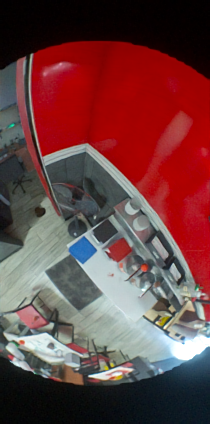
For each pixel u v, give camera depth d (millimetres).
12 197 1588
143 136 299
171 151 247
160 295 562
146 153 340
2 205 1184
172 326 235
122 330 925
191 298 288
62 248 1455
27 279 1109
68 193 586
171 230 423
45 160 504
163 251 440
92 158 675
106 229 575
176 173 279
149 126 248
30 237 1403
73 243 686
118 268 652
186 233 343
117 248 542
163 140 245
